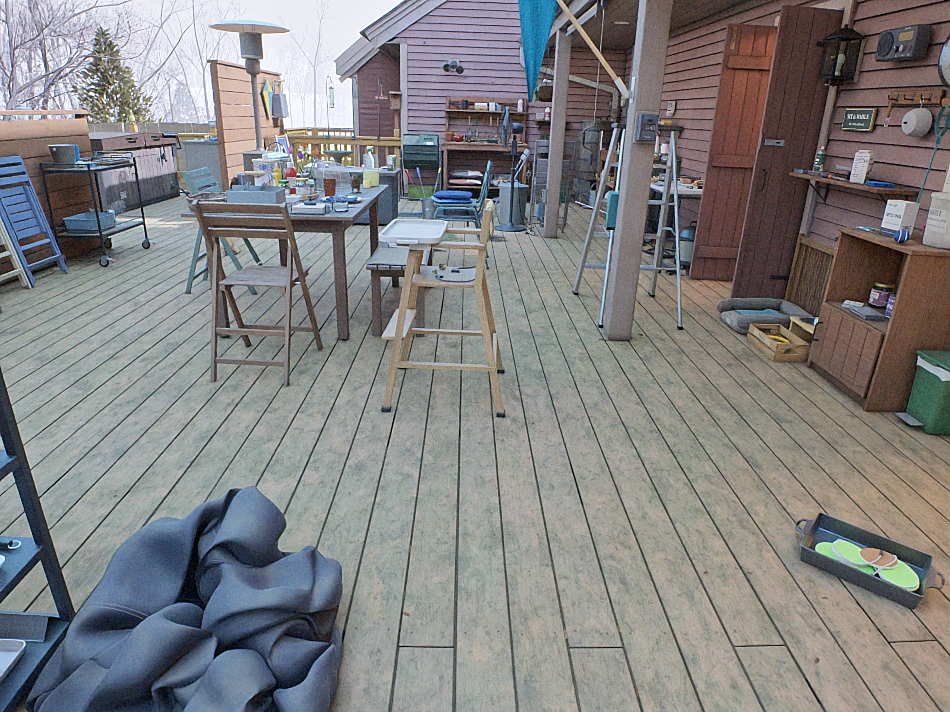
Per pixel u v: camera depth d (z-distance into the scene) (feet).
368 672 4.693
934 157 9.671
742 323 12.401
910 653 4.958
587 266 14.487
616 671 4.776
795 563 6.022
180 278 15.315
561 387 9.856
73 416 8.367
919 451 8.212
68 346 10.787
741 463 7.811
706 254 16.567
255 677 3.804
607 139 28.888
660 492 7.150
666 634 5.142
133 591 4.440
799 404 9.526
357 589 5.529
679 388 9.967
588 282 16.206
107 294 13.850
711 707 4.481
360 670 4.707
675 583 5.730
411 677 4.668
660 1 9.748
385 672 4.700
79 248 17.120
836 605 5.483
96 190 17.842
